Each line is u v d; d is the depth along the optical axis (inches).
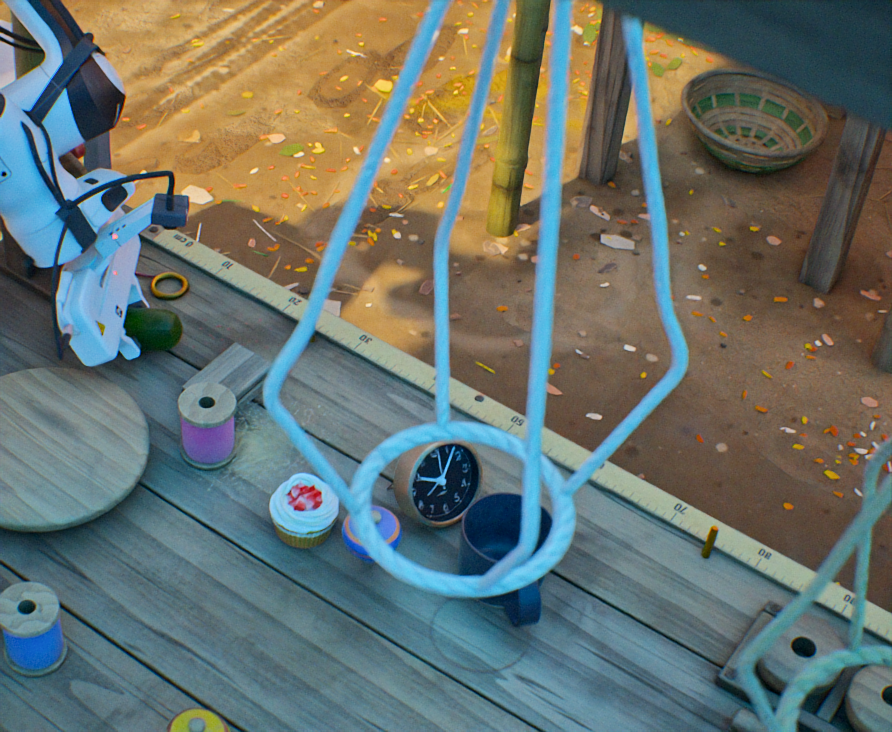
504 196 120.97
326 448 62.63
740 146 128.02
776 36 16.17
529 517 29.68
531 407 28.79
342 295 117.14
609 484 62.17
